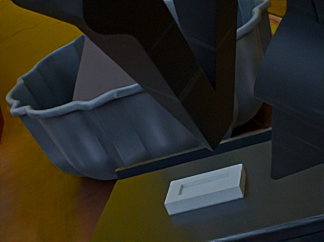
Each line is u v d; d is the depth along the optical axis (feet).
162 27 0.394
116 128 1.600
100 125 1.590
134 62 0.420
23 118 1.759
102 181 1.862
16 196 2.006
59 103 2.139
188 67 0.441
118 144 1.619
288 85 0.278
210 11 0.450
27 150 2.379
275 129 0.394
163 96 0.457
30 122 1.760
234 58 0.499
